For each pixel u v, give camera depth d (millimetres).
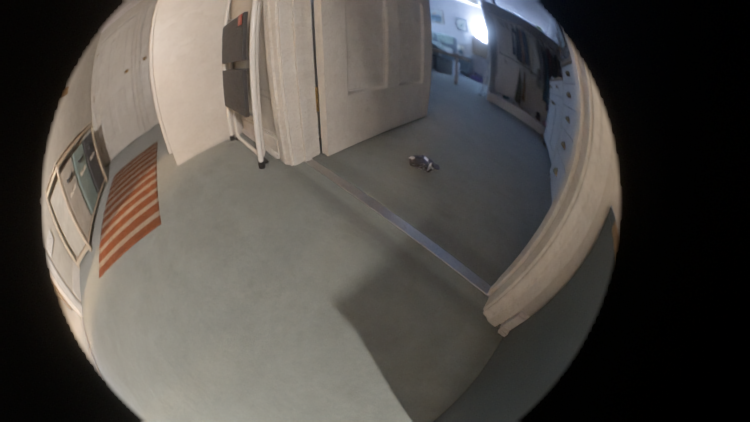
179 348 326
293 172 822
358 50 675
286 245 585
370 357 360
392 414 233
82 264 358
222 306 445
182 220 658
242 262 544
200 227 634
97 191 760
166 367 257
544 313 170
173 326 371
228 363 332
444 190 724
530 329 189
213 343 365
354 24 584
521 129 1376
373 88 831
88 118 620
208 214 677
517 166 861
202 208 700
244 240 598
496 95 1804
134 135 1551
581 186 100
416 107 1110
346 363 353
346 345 386
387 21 636
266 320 429
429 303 439
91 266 395
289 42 537
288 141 780
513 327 285
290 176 805
